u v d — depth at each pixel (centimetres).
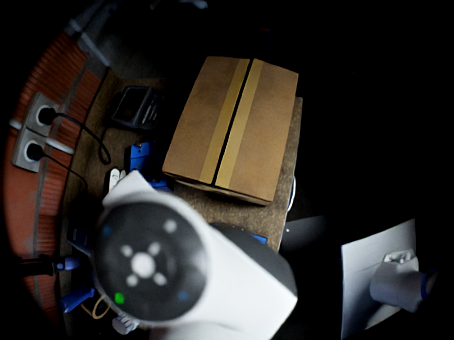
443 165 78.1
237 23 146.3
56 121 40.6
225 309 11.1
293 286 15.6
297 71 147.1
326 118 139.0
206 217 48.7
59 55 31.8
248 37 156.7
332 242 124.2
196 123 37.7
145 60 71.9
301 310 119.2
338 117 138.5
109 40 47.0
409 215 121.1
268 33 156.3
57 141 41.5
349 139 135.2
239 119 36.1
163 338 13.2
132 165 48.1
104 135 54.9
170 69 95.6
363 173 130.5
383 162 130.2
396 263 42.3
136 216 10.0
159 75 87.3
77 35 34.2
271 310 13.5
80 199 52.4
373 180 129.0
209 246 10.5
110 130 54.9
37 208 38.2
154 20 67.1
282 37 154.5
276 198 48.2
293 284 15.7
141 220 10.0
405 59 126.2
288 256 125.4
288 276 15.7
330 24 115.6
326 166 133.6
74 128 49.1
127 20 49.8
